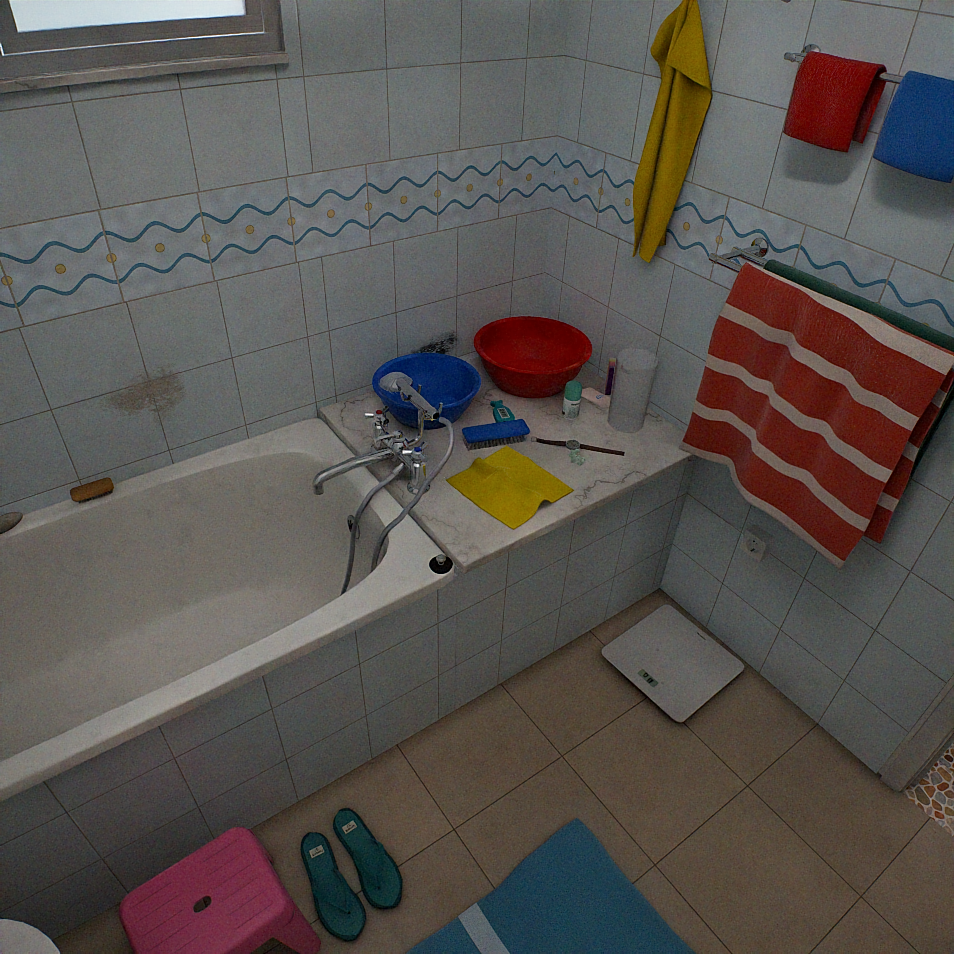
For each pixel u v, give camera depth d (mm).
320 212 1643
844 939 1453
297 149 1532
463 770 1742
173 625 1864
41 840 1229
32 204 1291
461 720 1852
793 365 1371
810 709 1876
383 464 1758
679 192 1639
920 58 1144
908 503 1449
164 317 1559
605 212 1876
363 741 1690
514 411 1961
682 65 1472
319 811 1648
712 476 1889
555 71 1804
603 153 1808
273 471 1842
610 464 1789
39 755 1147
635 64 1628
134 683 1726
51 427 1538
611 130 1759
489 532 1581
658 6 1521
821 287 1359
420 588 1475
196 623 1875
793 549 1745
